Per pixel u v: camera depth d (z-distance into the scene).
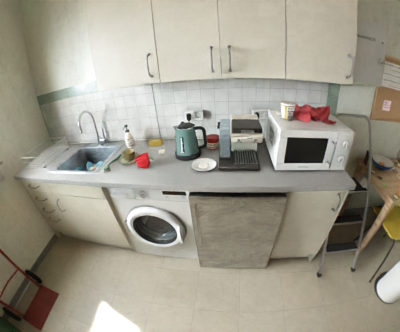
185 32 0.881
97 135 1.570
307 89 1.242
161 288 1.363
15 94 1.233
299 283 1.286
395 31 0.837
